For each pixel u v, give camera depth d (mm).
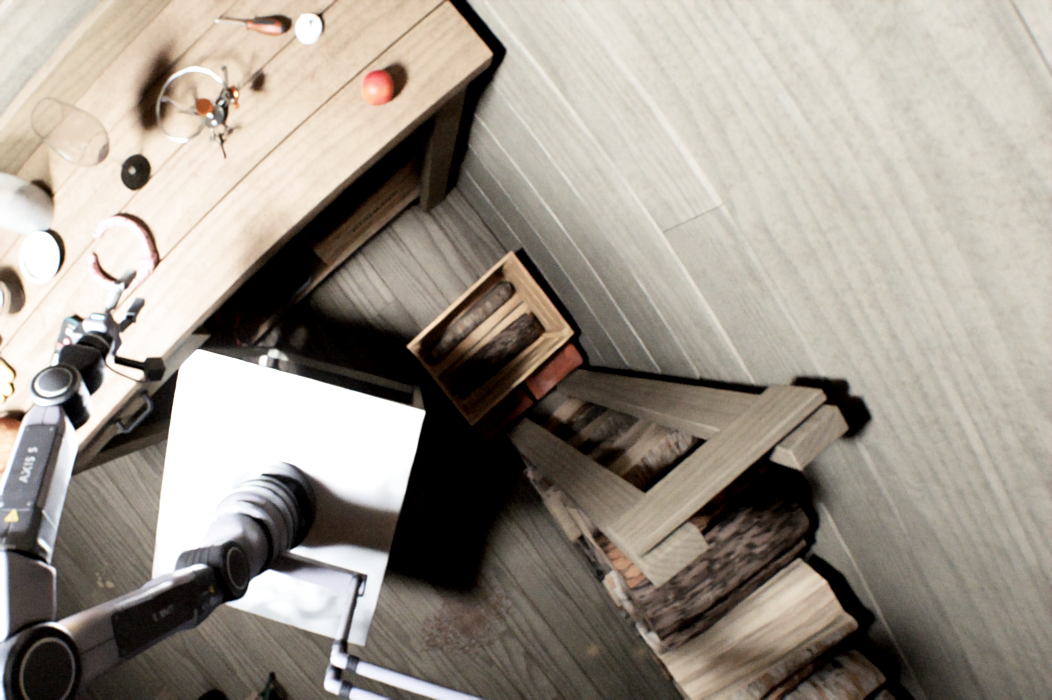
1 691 295
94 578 1872
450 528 1731
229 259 805
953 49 269
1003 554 473
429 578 1762
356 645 1825
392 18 731
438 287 1626
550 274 1360
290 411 1001
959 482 478
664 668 1291
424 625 1790
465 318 1555
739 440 576
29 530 367
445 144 1072
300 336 1676
